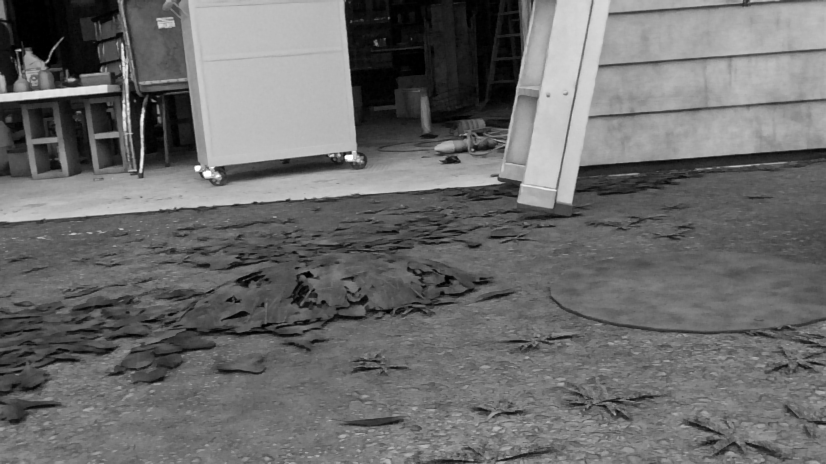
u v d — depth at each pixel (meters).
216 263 1.748
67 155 4.271
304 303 1.314
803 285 1.265
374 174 3.248
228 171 3.850
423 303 1.329
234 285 1.354
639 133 2.658
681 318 1.156
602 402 0.899
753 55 2.613
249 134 3.289
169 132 5.478
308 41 3.323
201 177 3.676
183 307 1.423
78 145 5.712
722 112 2.646
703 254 1.514
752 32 2.592
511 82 9.044
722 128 2.651
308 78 3.345
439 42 7.035
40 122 4.351
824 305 1.159
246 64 3.245
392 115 8.252
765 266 1.395
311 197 2.732
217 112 3.230
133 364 1.147
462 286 1.399
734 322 1.119
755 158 2.686
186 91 4.271
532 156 1.993
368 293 1.329
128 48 3.786
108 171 4.245
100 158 4.267
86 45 10.097
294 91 3.331
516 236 1.829
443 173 3.100
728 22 2.590
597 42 1.956
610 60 2.608
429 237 1.887
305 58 3.328
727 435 0.797
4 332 1.360
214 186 3.282
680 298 1.251
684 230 1.732
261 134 3.307
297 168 3.728
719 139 2.655
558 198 2.009
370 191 2.763
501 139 3.899
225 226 2.280
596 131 2.659
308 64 3.336
